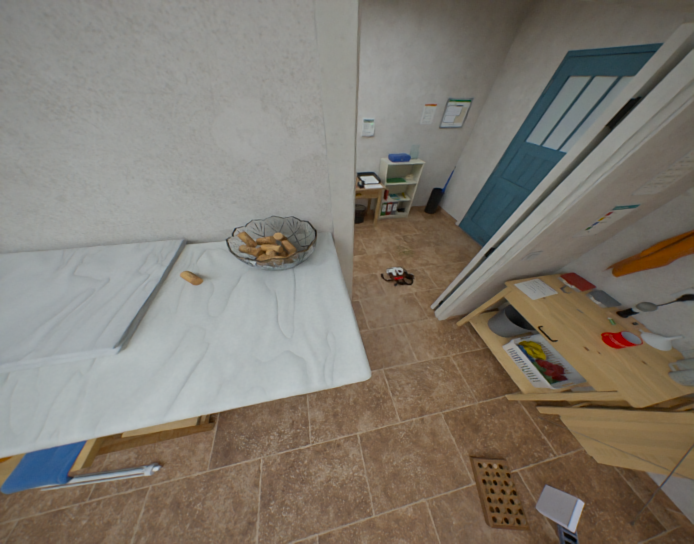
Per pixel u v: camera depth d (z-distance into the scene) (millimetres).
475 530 1053
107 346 336
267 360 346
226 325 392
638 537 1048
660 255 933
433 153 2807
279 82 353
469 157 2763
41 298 411
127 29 280
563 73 1671
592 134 703
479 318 1761
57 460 654
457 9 1743
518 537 1039
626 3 406
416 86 2140
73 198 446
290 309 422
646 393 839
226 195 507
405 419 1388
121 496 1109
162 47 298
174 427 1245
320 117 407
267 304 430
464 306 1748
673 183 820
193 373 329
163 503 1095
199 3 273
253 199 530
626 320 1065
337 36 314
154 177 442
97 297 415
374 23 1721
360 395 1487
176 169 437
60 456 661
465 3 1723
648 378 882
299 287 467
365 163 2743
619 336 943
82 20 267
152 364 337
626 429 1119
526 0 1775
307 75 352
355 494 1134
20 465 643
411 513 1089
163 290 451
